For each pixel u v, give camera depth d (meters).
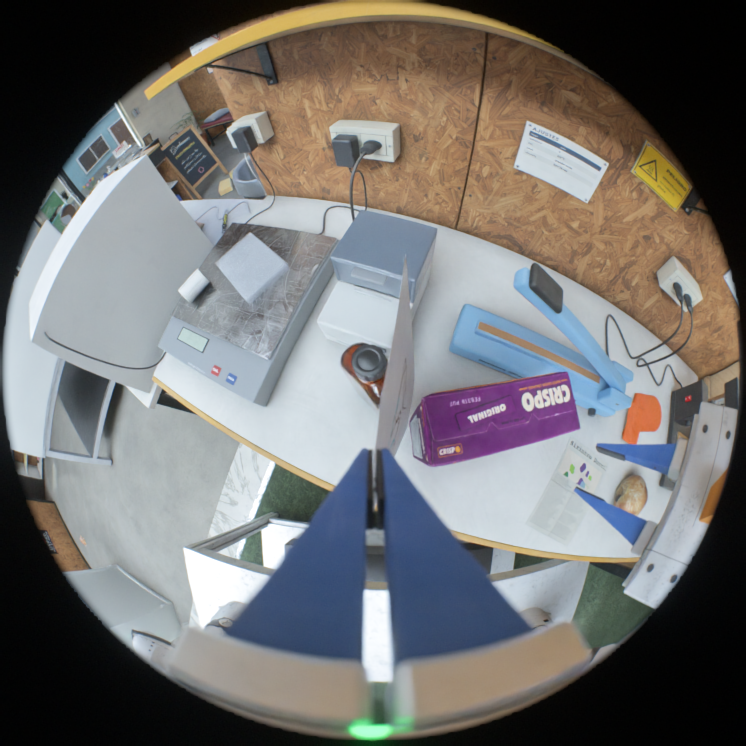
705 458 0.059
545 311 0.288
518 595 0.443
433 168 0.416
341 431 0.445
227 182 1.915
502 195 0.406
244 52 0.176
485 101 0.235
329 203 0.597
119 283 0.366
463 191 0.445
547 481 0.390
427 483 0.411
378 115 0.333
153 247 0.417
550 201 0.358
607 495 0.361
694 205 0.107
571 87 0.124
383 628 0.450
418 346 0.476
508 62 0.141
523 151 0.290
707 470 0.053
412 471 0.419
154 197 0.351
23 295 0.354
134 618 0.559
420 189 0.481
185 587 1.042
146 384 0.529
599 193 0.273
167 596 1.002
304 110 0.346
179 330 0.472
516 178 0.354
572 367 0.385
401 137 0.369
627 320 0.457
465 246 0.531
